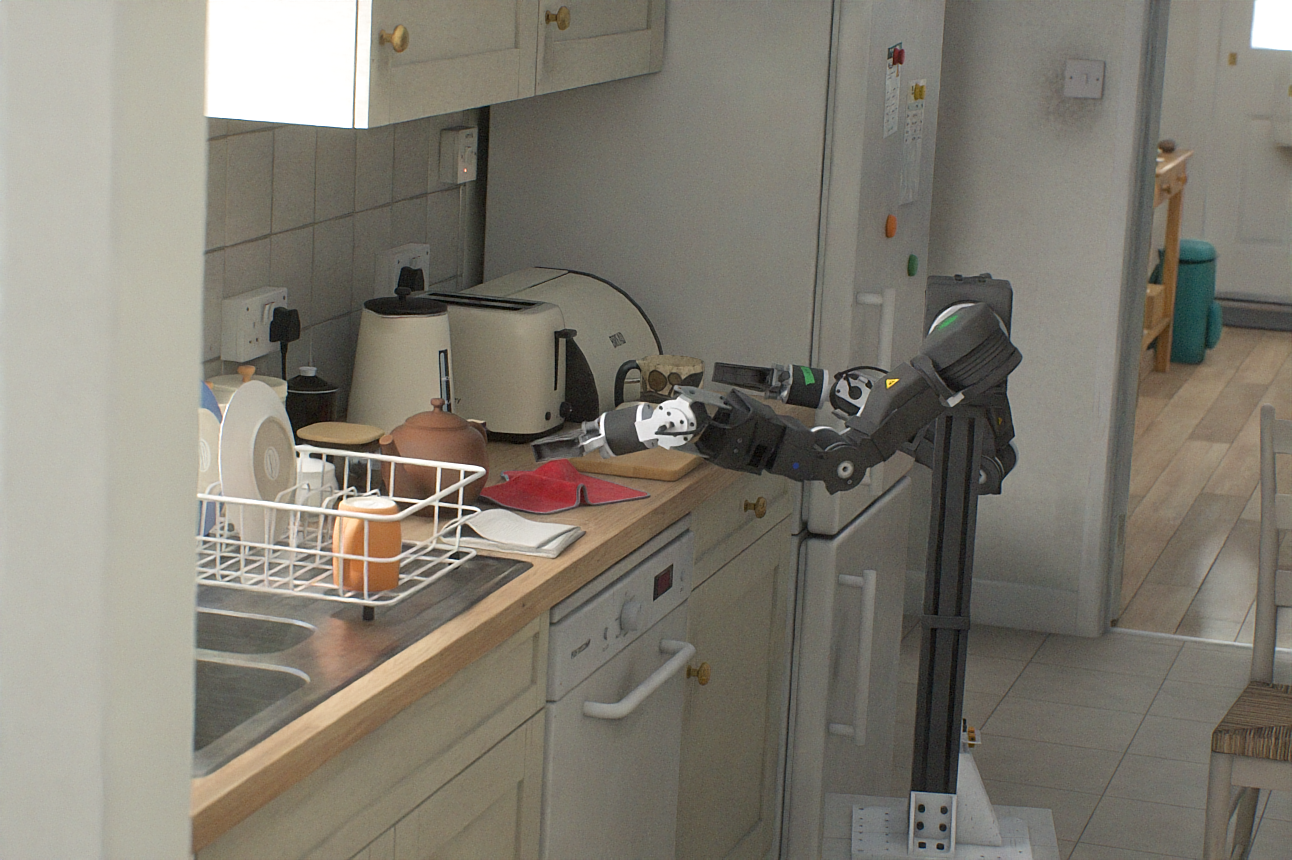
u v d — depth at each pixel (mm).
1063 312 6944
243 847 2875
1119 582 7179
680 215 4872
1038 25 6850
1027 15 6853
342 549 3347
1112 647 6961
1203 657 6915
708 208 4856
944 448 3930
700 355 4902
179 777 2106
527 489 4021
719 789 4631
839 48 4750
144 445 1998
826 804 4187
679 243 4881
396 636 3287
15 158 1648
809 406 4180
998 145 6923
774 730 4908
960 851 3988
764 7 4773
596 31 4492
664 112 4851
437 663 3244
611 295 4826
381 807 3201
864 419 3757
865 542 5111
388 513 3393
